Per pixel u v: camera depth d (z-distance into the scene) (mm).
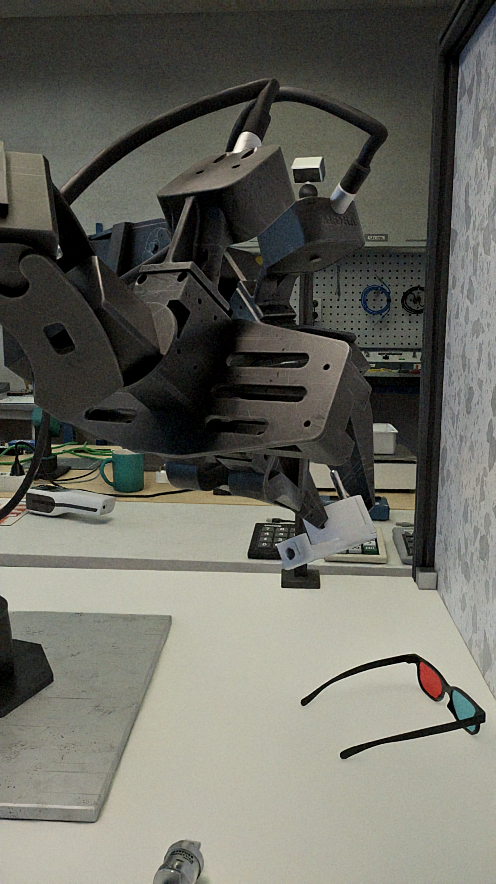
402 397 4276
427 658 958
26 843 619
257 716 817
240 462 338
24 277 245
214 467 373
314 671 921
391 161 4084
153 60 4111
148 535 1559
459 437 1059
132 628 1007
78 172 332
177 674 910
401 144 4066
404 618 1084
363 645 994
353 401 303
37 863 596
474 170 998
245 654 965
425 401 1181
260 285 462
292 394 322
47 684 850
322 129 4090
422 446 1192
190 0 3893
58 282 246
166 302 312
